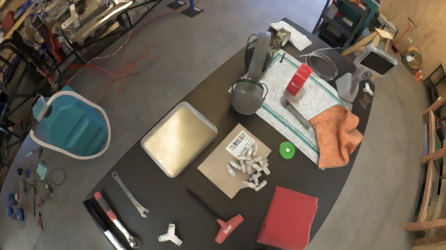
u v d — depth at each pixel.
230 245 0.378
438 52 1.185
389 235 0.954
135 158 0.466
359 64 0.411
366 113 0.544
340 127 0.469
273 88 0.565
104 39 1.453
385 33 1.215
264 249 0.367
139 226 0.387
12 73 0.838
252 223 0.403
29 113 0.963
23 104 0.889
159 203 0.418
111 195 0.416
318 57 0.647
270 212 0.410
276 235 0.365
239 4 2.274
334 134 0.495
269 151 0.480
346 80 0.523
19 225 0.804
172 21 2.068
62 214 1.053
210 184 0.445
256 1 2.344
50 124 0.750
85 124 1.078
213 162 0.465
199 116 0.516
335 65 0.636
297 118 0.522
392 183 1.214
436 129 1.171
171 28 2.001
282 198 0.425
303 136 0.498
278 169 0.462
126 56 1.808
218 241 0.369
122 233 0.373
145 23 2.072
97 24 0.991
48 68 1.143
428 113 1.445
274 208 0.415
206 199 0.428
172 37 1.924
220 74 0.587
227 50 1.834
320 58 0.645
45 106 0.644
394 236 0.928
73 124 0.950
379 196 1.175
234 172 0.446
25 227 0.833
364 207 1.150
